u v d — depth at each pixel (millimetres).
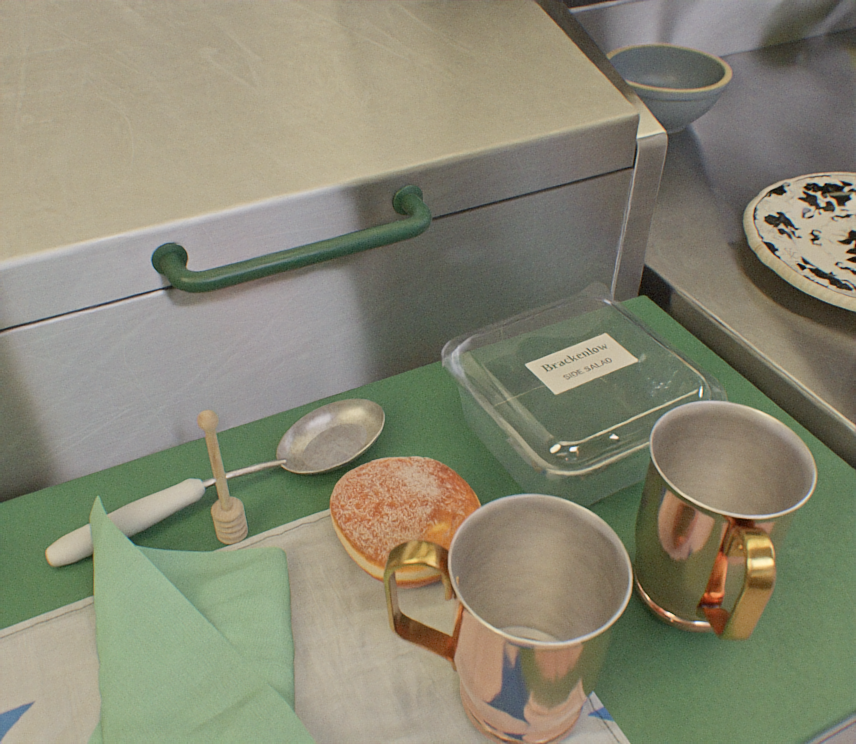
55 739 456
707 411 485
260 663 472
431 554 402
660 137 685
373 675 484
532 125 635
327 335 646
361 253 615
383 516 511
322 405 658
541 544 448
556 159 646
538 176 648
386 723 462
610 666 488
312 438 626
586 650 381
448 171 608
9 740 456
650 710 468
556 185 667
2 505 583
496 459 613
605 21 1086
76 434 596
